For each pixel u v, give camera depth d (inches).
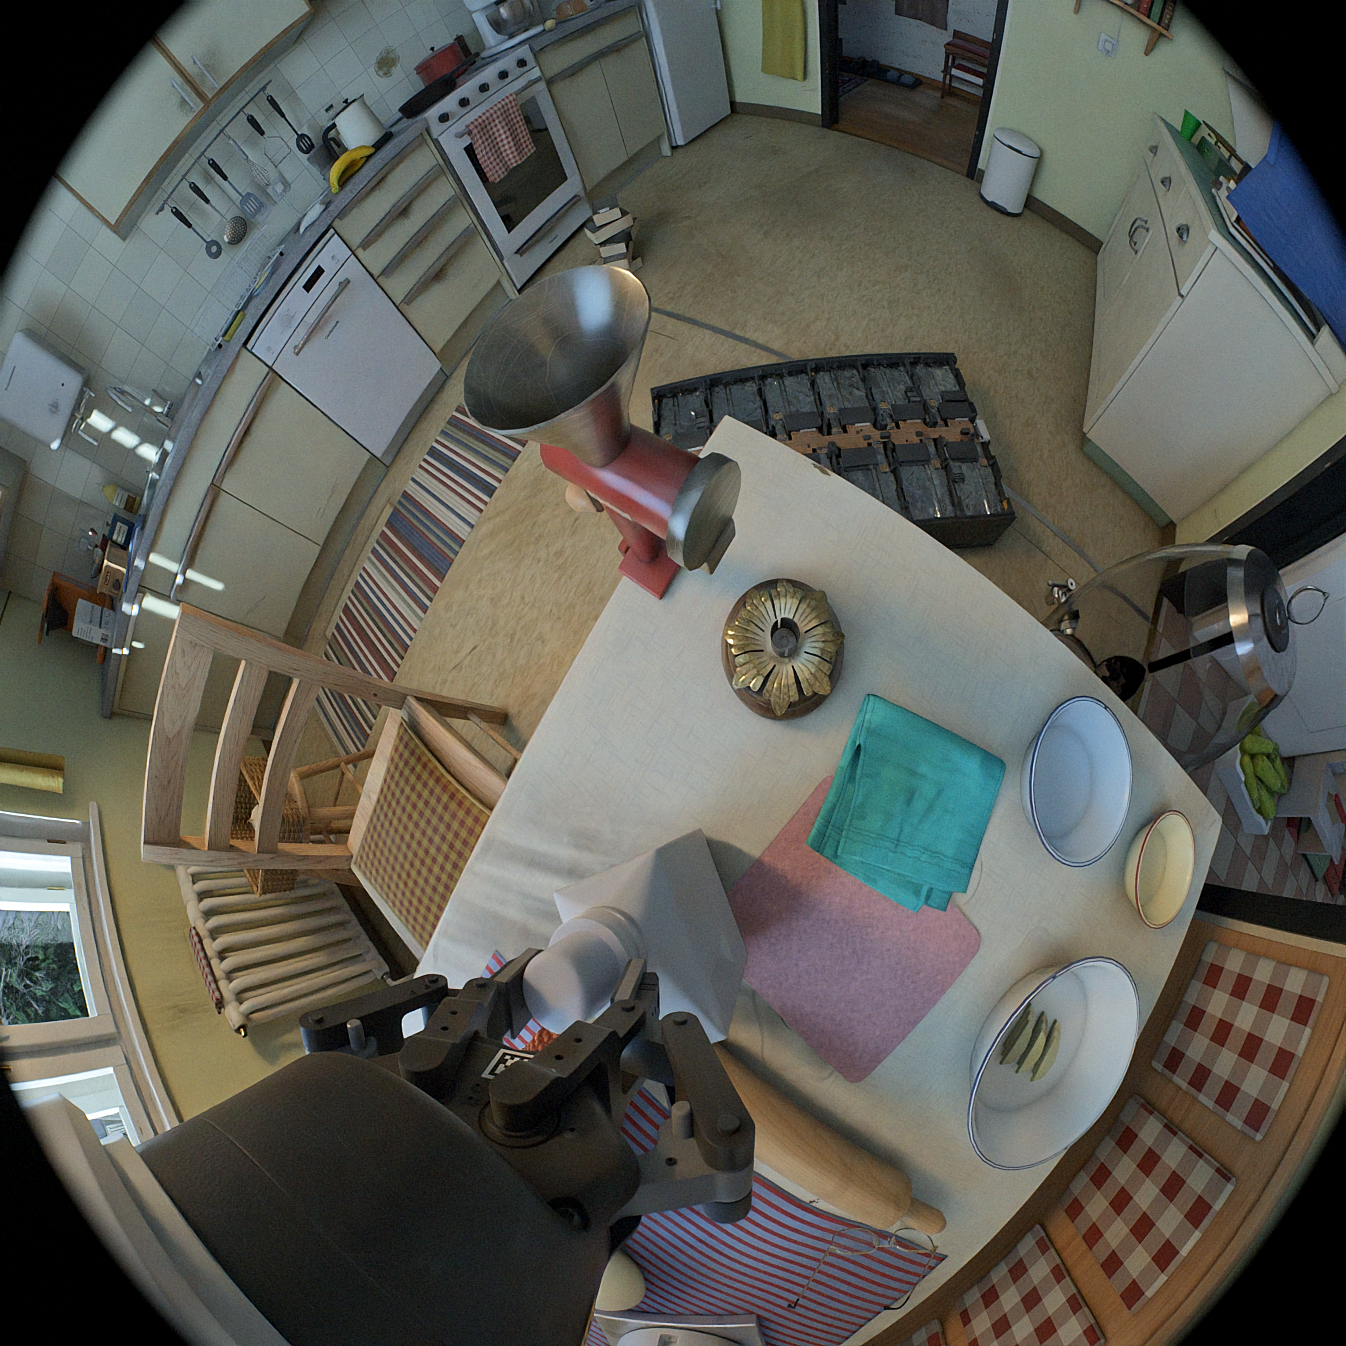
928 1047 11.34
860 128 60.04
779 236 55.61
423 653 53.96
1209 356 16.70
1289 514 13.12
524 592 51.99
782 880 13.43
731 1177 2.51
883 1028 11.77
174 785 15.35
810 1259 9.96
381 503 61.67
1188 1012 11.52
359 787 44.28
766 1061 12.44
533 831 15.46
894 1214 8.41
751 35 46.73
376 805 29.72
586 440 7.94
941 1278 8.16
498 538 54.34
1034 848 11.79
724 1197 2.47
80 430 15.15
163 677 13.76
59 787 13.31
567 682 16.15
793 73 51.02
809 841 13.19
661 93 53.91
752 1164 2.64
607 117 50.58
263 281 27.34
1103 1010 9.05
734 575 15.57
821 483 15.52
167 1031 14.31
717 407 45.05
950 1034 11.25
